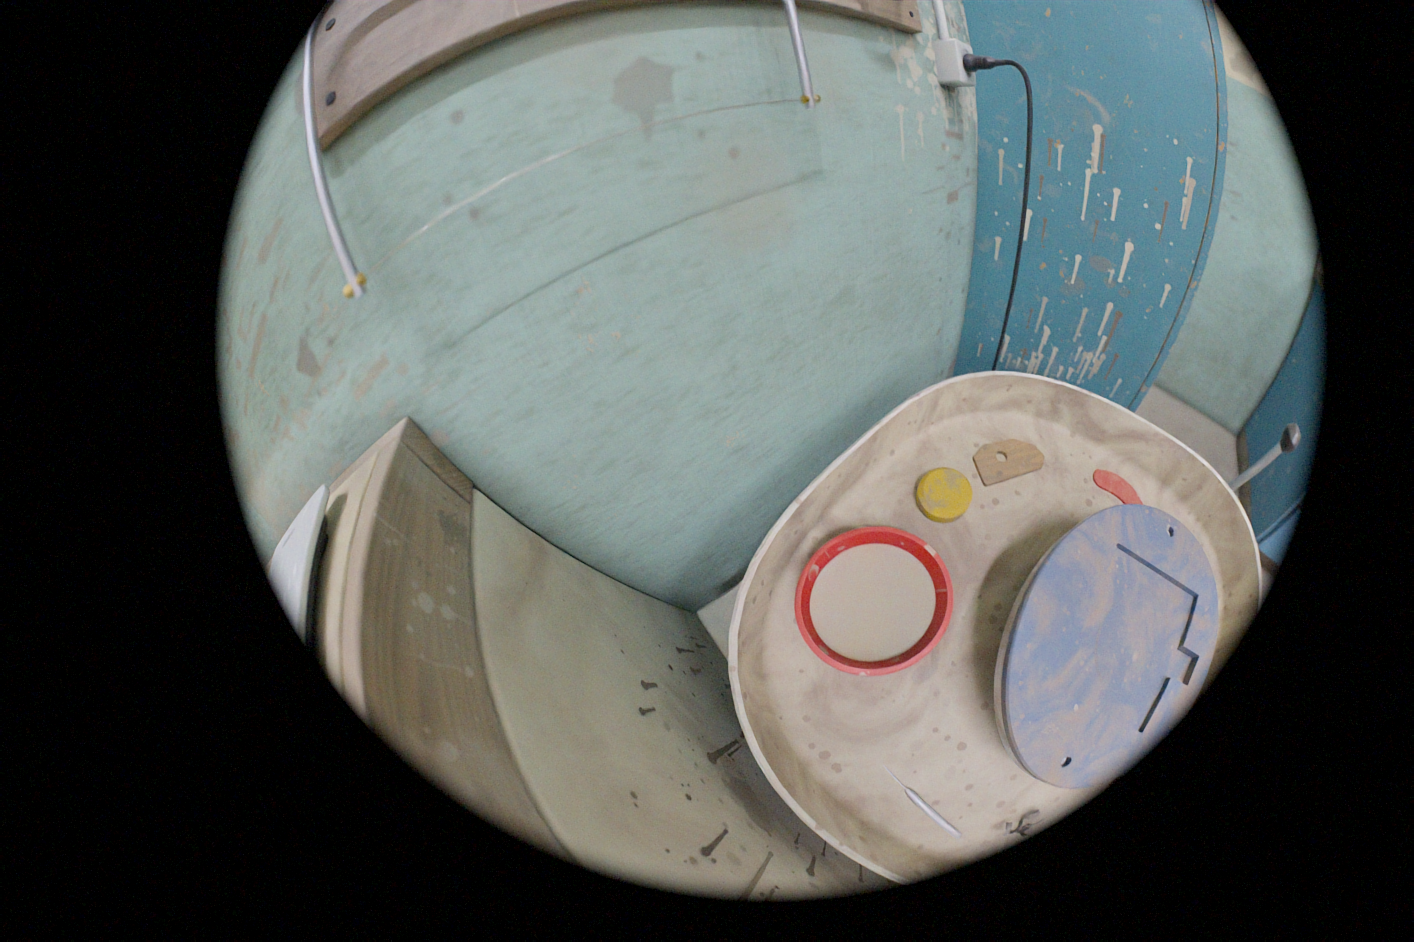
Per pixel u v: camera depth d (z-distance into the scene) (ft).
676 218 0.679
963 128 1.263
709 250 0.762
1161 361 0.914
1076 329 1.386
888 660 0.595
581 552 0.844
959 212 1.508
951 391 1.316
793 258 0.933
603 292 0.642
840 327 1.201
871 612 0.740
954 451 1.283
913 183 1.157
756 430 1.135
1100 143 0.820
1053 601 0.474
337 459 0.252
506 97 0.353
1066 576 0.510
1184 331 1.699
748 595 0.794
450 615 0.225
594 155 0.514
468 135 0.339
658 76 0.506
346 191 0.188
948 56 0.895
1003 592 0.735
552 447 0.680
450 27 0.180
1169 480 0.618
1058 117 0.936
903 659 0.567
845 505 1.210
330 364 0.237
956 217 1.502
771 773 0.310
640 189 0.603
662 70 0.504
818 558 0.881
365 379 0.311
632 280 0.674
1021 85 0.992
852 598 0.792
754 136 0.702
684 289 0.763
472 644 0.220
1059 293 1.408
